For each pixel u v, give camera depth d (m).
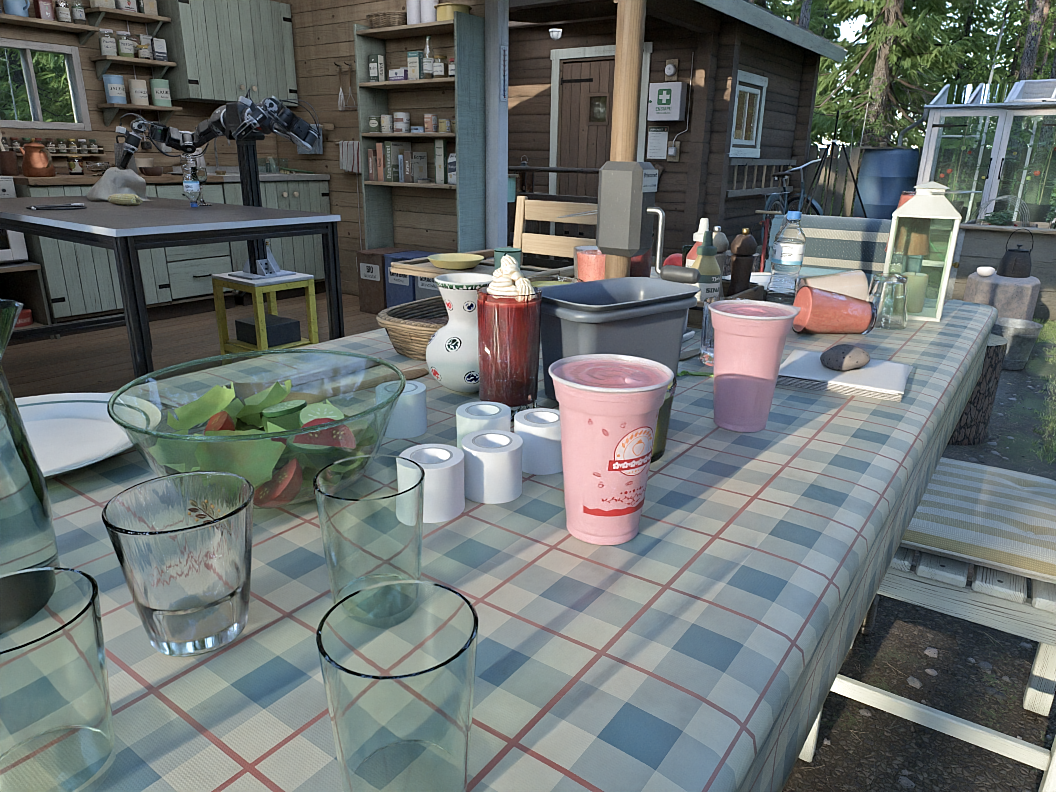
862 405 0.925
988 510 1.176
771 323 0.776
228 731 0.392
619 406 0.532
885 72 12.254
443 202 4.765
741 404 0.819
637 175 0.991
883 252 2.016
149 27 4.663
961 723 1.156
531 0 5.678
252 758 0.375
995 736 1.132
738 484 0.696
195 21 4.624
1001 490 1.249
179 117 4.975
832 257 2.098
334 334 2.828
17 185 3.906
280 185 5.042
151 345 3.870
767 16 6.272
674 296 0.889
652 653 0.455
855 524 0.628
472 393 0.954
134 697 0.415
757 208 7.987
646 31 6.724
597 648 0.459
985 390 2.746
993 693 1.495
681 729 0.396
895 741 1.369
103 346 3.981
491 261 2.166
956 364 1.135
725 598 0.513
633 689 0.423
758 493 0.677
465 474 0.657
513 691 0.422
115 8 4.400
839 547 0.590
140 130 3.209
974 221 6.121
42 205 2.798
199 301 4.804
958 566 1.115
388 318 1.078
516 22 6.537
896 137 37.861
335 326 2.814
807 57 8.210
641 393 0.531
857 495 0.679
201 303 4.818
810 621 0.502
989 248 5.195
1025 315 4.022
